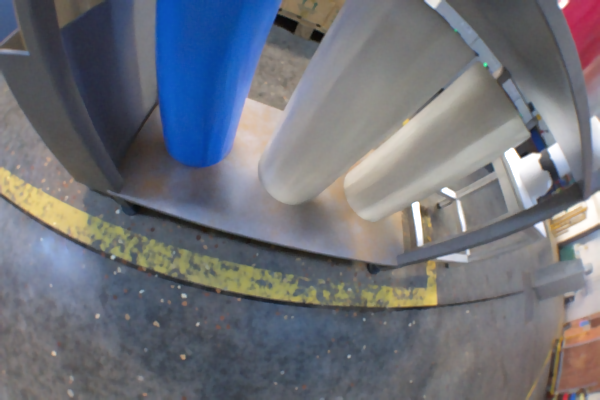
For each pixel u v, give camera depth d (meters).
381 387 0.548
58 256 0.359
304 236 0.549
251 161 0.581
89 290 0.374
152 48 0.394
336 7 1.112
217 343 0.465
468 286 0.956
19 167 0.352
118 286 0.420
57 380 0.190
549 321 1.814
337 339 0.588
